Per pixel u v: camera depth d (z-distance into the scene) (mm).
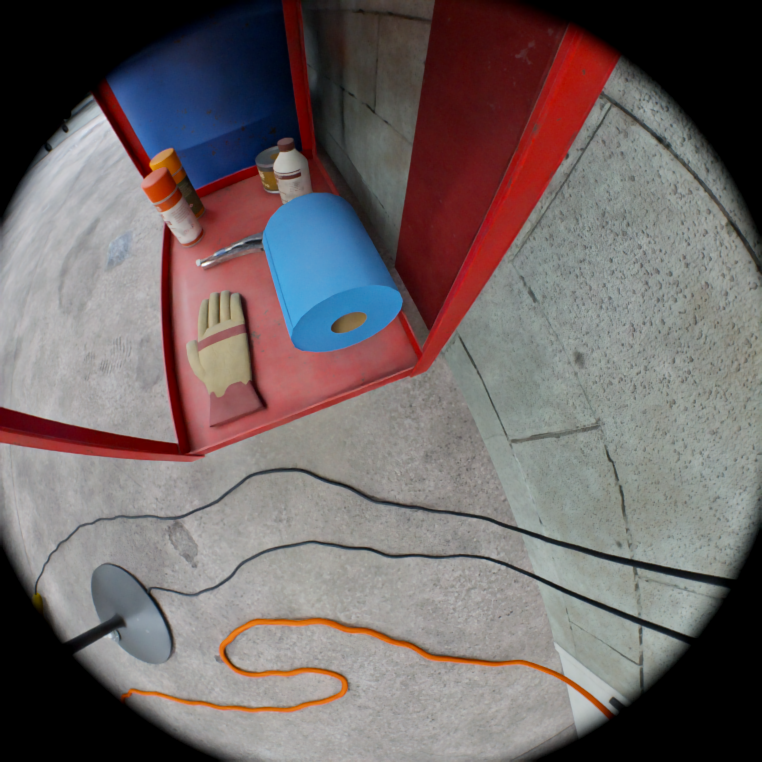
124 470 516
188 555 479
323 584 487
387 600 482
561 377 297
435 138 300
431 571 503
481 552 516
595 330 224
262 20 232
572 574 352
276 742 314
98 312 630
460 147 270
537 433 381
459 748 322
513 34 101
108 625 307
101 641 341
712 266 87
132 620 371
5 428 84
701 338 114
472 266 191
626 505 227
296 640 442
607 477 254
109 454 223
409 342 487
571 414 297
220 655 397
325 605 473
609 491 253
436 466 564
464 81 190
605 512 263
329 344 444
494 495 550
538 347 321
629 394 203
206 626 429
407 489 549
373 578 495
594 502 283
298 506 530
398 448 571
